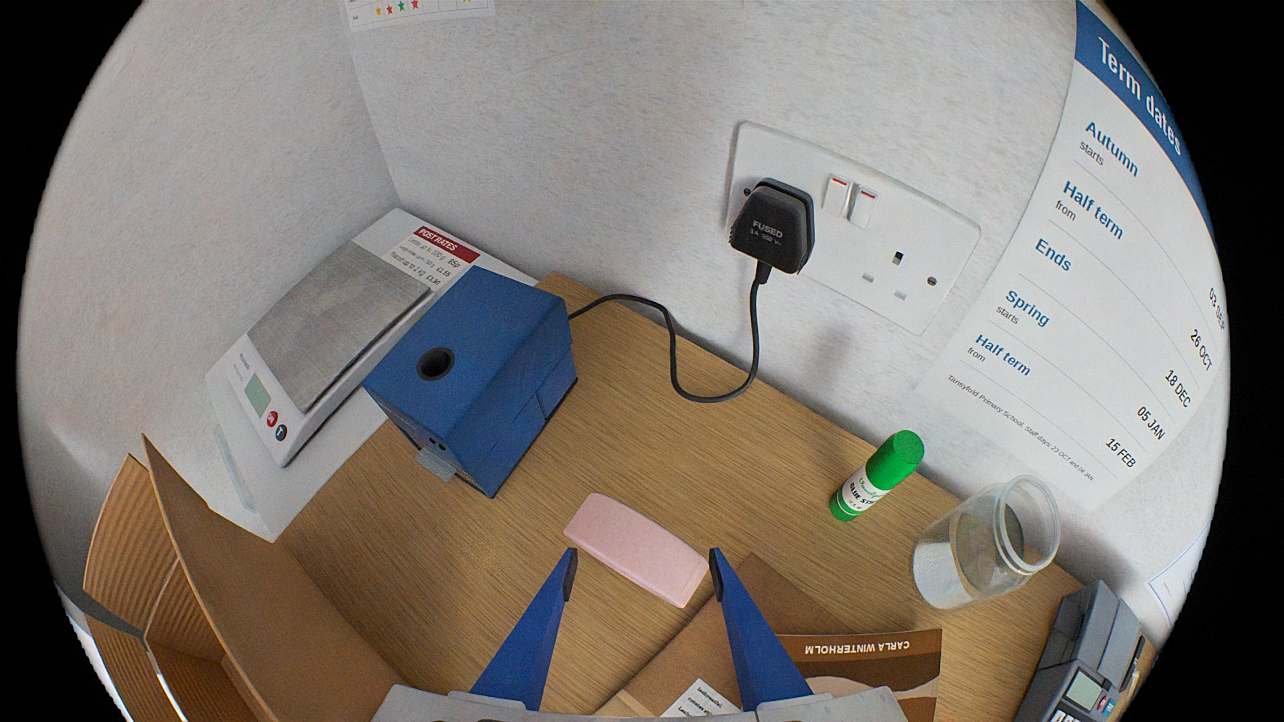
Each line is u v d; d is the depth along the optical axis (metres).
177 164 0.277
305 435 0.353
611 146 0.302
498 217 0.468
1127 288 0.113
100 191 0.175
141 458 0.352
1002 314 0.191
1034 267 0.160
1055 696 0.126
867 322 0.268
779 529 0.282
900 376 0.277
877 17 0.135
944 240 0.186
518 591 0.264
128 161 0.202
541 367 0.288
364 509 0.295
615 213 0.352
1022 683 0.176
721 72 0.211
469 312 0.272
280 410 0.359
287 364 0.378
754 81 0.203
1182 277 0.067
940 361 0.244
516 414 0.282
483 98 0.340
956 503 0.278
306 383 0.363
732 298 0.338
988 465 0.261
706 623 0.246
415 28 0.312
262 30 0.273
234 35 0.243
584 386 0.355
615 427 0.333
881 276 0.229
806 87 0.188
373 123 0.492
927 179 0.179
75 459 0.213
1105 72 0.056
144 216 0.263
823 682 0.197
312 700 0.111
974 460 0.270
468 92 0.345
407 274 0.442
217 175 0.338
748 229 0.246
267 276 0.474
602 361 0.368
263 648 0.113
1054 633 0.184
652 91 0.247
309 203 0.480
